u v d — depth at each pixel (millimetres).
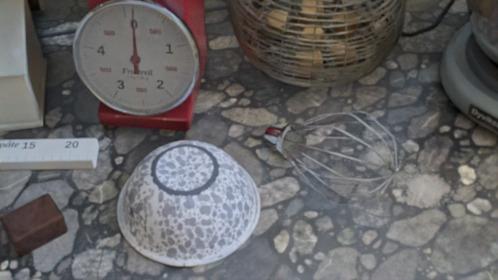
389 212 687
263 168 738
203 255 656
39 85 835
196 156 676
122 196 717
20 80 754
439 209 685
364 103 801
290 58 862
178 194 644
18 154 753
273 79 841
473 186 704
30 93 773
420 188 706
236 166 688
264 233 677
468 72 760
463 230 666
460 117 775
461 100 756
